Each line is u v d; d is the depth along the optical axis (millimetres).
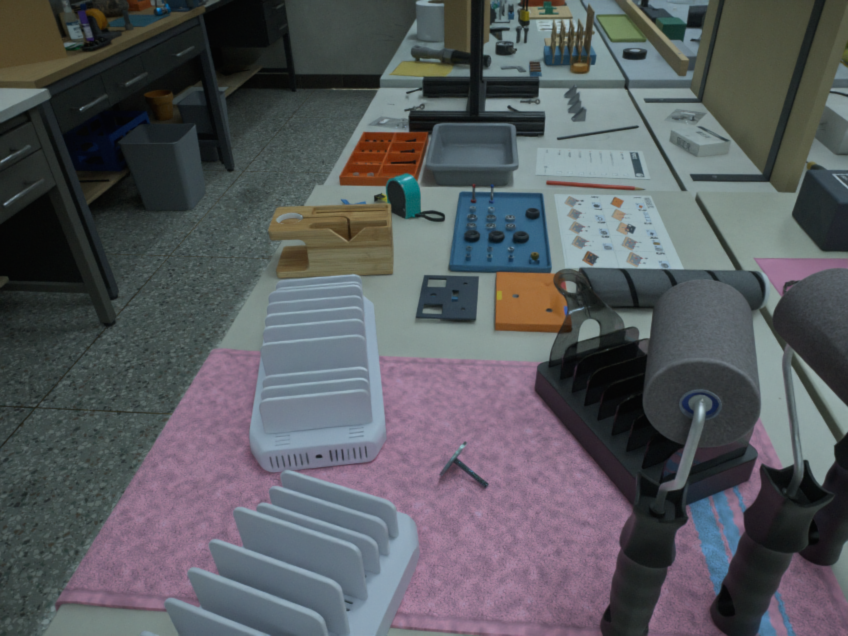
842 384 298
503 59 1871
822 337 310
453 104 1585
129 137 2819
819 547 487
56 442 1722
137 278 2423
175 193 2855
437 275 852
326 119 3969
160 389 1891
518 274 846
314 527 456
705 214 1032
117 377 1941
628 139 1353
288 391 577
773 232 953
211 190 3096
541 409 643
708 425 288
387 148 1315
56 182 1862
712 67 1481
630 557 385
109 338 2108
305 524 458
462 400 657
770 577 407
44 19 1999
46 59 2043
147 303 2278
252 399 665
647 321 772
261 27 3886
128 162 2767
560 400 618
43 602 1341
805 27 1043
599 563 499
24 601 1344
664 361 284
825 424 625
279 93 4466
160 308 2250
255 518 434
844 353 297
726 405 280
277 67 4483
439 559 505
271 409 565
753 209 1018
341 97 4357
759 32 1224
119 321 2188
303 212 873
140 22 2551
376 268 867
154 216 2868
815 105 1006
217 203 2971
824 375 312
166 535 529
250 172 3277
